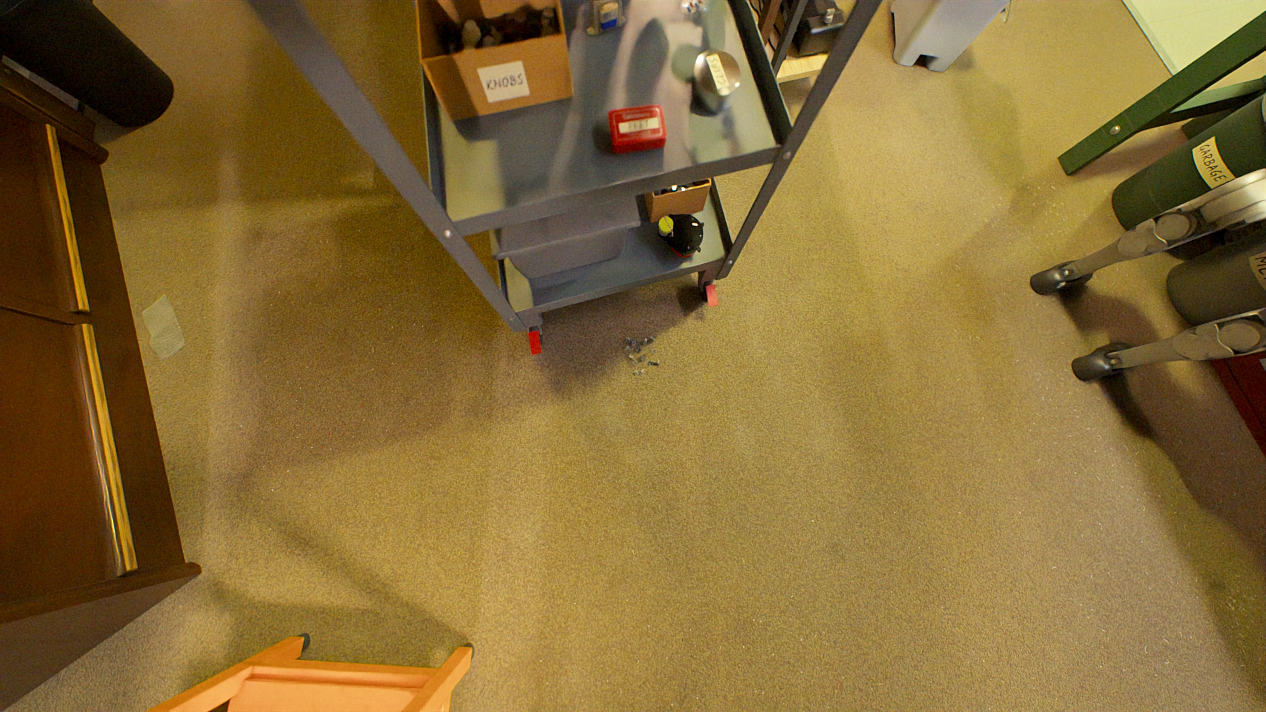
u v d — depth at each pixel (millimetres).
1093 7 1366
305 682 678
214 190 1073
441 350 981
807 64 1087
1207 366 1039
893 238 1106
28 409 713
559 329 1005
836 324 1034
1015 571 896
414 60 1208
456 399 952
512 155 567
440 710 682
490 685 807
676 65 619
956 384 1004
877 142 1188
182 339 965
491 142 571
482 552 869
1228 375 1016
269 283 1010
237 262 1022
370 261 1035
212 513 871
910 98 1236
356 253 1040
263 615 825
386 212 1073
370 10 1253
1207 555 919
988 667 845
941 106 1232
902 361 1014
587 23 635
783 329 1026
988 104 1240
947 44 1187
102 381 826
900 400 988
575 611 846
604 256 845
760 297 1046
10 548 620
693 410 964
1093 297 1080
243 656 806
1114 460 968
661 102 600
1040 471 955
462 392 956
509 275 855
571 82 574
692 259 879
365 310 1001
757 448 946
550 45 517
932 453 957
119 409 857
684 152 578
